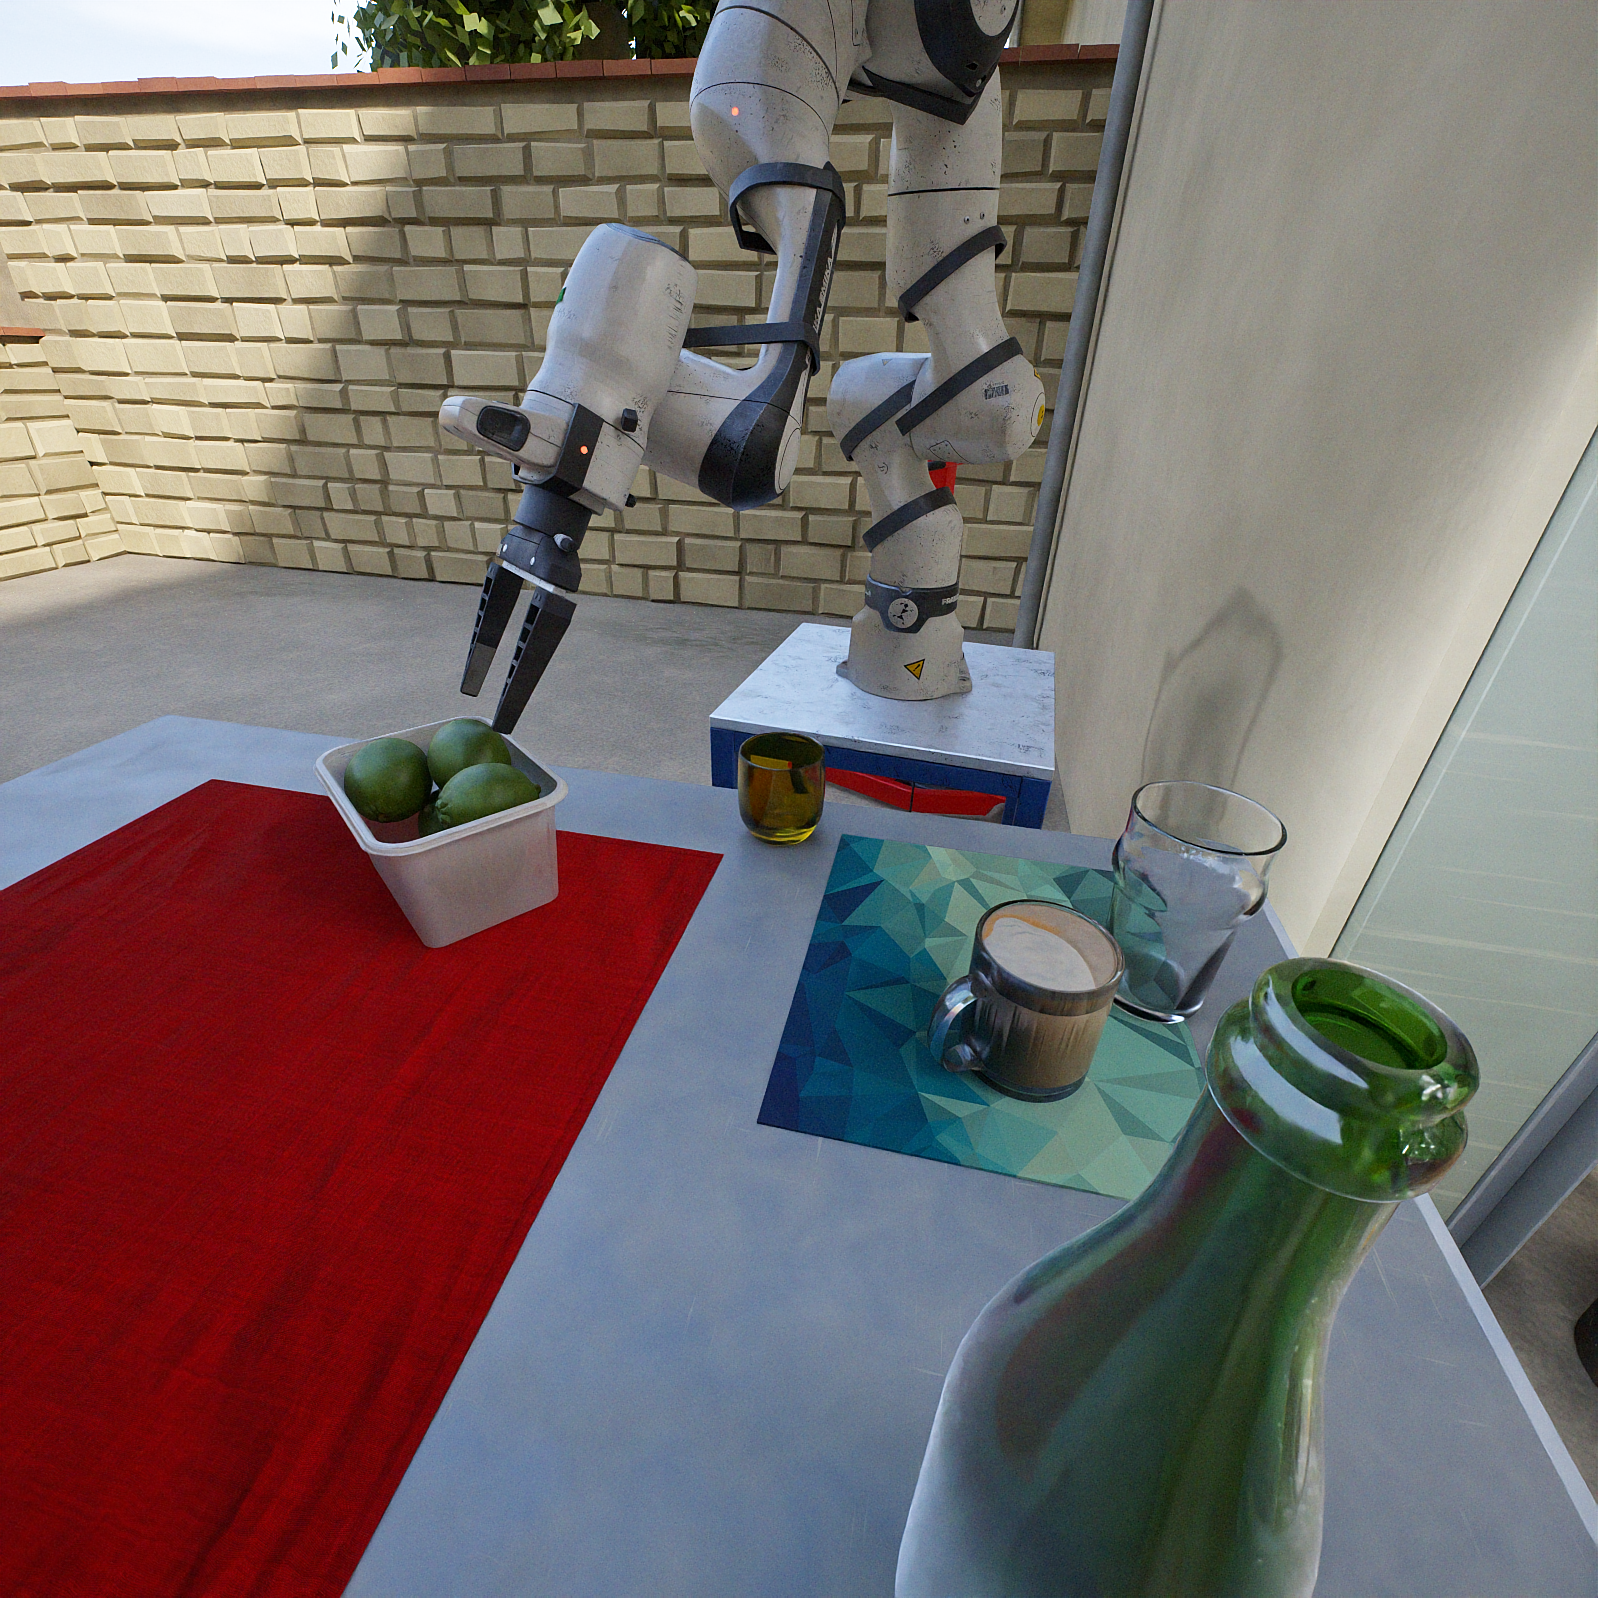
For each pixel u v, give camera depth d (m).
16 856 0.633
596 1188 0.394
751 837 0.689
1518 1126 0.832
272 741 0.829
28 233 3.741
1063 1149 0.419
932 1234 0.378
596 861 0.648
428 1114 0.429
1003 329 0.777
